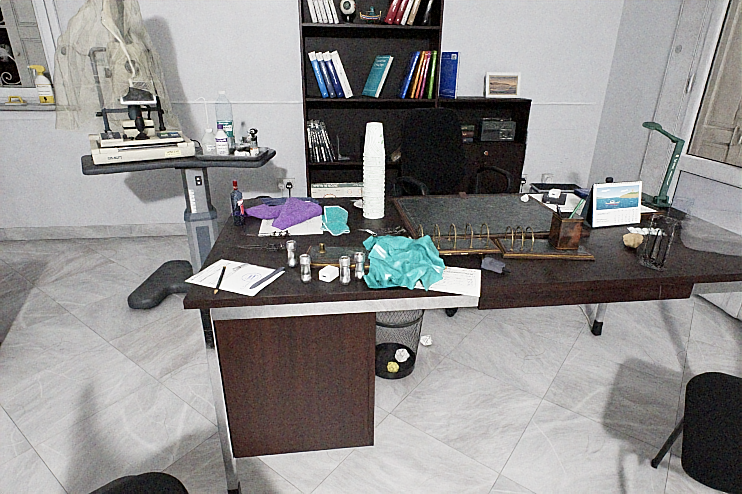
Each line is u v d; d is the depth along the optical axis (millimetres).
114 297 2555
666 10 2846
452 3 3094
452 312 2387
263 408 1246
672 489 1447
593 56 3355
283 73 3129
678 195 2799
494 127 3255
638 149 3139
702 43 2579
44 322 2305
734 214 2425
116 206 3335
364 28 2899
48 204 3268
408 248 1268
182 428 1657
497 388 1885
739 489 936
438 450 1579
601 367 2025
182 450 1564
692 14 2635
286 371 1208
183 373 1946
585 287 1183
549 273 1216
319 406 1268
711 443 1034
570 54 3328
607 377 1961
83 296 2560
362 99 2980
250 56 3062
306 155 3072
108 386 1863
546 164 3641
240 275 1177
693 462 1009
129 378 1911
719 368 2030
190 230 2473
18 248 3187
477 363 2040
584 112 3513
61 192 3247
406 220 1564
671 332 2299
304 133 3013
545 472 1501
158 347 2119
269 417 1260
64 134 3102
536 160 3616
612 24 3283
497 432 1660
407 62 3138
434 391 1862
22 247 3205
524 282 1163
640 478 1484
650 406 1798
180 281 2589
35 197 3238
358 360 1224
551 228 1356
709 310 2512
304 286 1126
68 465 1500
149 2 2868
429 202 1762
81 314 2381
